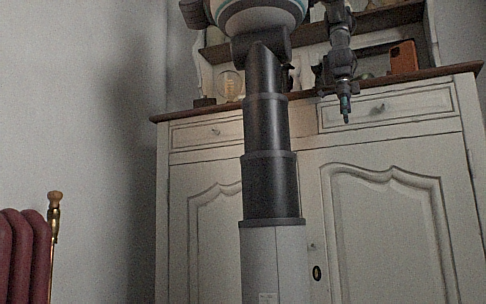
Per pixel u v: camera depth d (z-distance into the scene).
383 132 1.064
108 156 1.425
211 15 1.027
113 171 1.442
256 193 0.832
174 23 1.957
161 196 1.278
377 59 1.488
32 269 0.880
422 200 0.998
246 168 0.862
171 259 1.218
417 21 1.468
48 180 1.157
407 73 1.054
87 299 1.245
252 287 0.788
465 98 1.007
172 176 1.279
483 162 0.962
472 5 1.455
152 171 1.687
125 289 1.425
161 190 1.283
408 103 1.052
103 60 1.465
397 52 1.241
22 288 0.828
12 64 1.088
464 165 0.976
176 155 1.291
